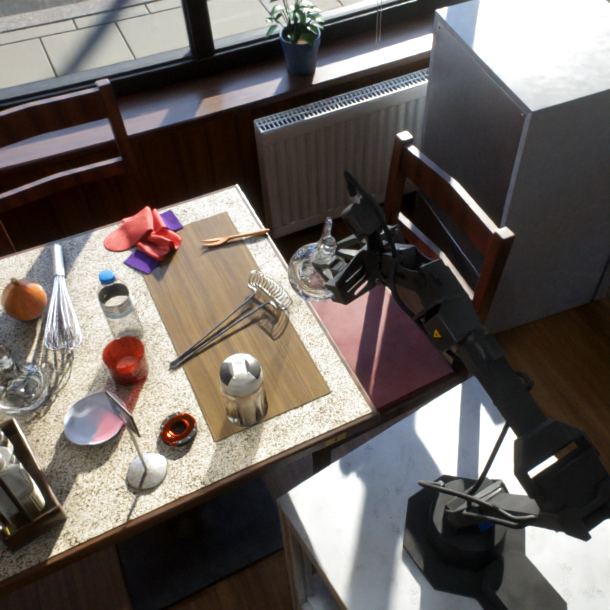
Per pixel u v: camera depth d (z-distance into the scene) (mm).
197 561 1868
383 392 1647
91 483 1221
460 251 2221
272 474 2029
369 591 1242
